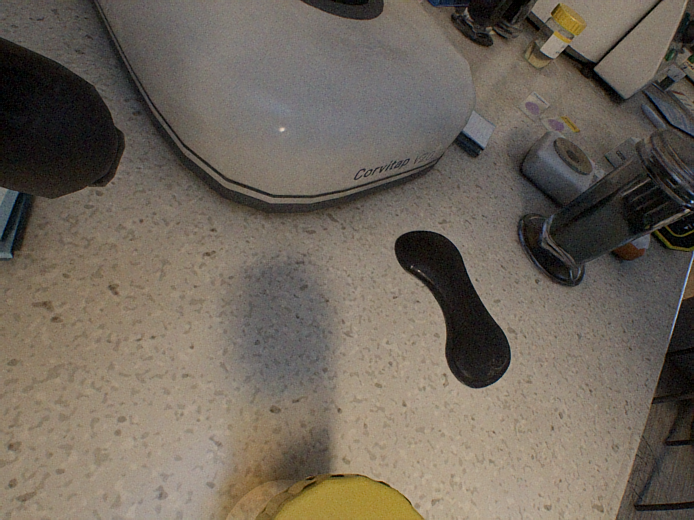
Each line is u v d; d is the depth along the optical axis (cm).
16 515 9.5
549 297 23.6
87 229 14.0
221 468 11.9
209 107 13.4
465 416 16.6
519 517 15.2
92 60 18.3
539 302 22.9
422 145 19.0
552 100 43.2
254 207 16.8
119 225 14.6
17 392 10.8
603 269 28.2
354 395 15.0
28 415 10.6
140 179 16.0
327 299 16.8
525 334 20.9
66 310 12.4
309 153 14.5
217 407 12.8
